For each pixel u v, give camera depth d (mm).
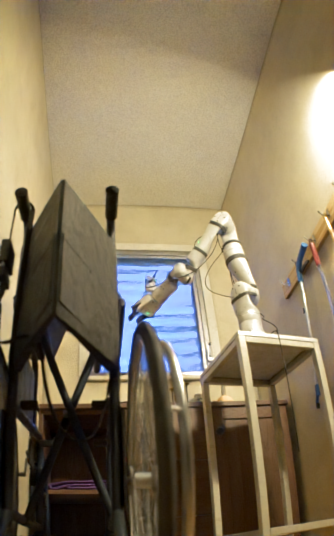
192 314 2538
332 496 1461
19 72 1265
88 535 1946
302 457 1753
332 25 1152
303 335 1757
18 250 1535
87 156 2466
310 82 1366
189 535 541
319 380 1345
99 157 2478
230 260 1709
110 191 889
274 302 2069
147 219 2827
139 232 2772
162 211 2868
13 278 1457
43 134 2047
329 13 1162
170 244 2725
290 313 1884
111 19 1594
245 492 1705
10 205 1348
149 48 1753
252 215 2293
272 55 1654
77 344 2401
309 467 1680
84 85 1972
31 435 1159
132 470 791
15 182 1406
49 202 838
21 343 792
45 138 2140
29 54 1406
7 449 780
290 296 1874
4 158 1201
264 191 2075
